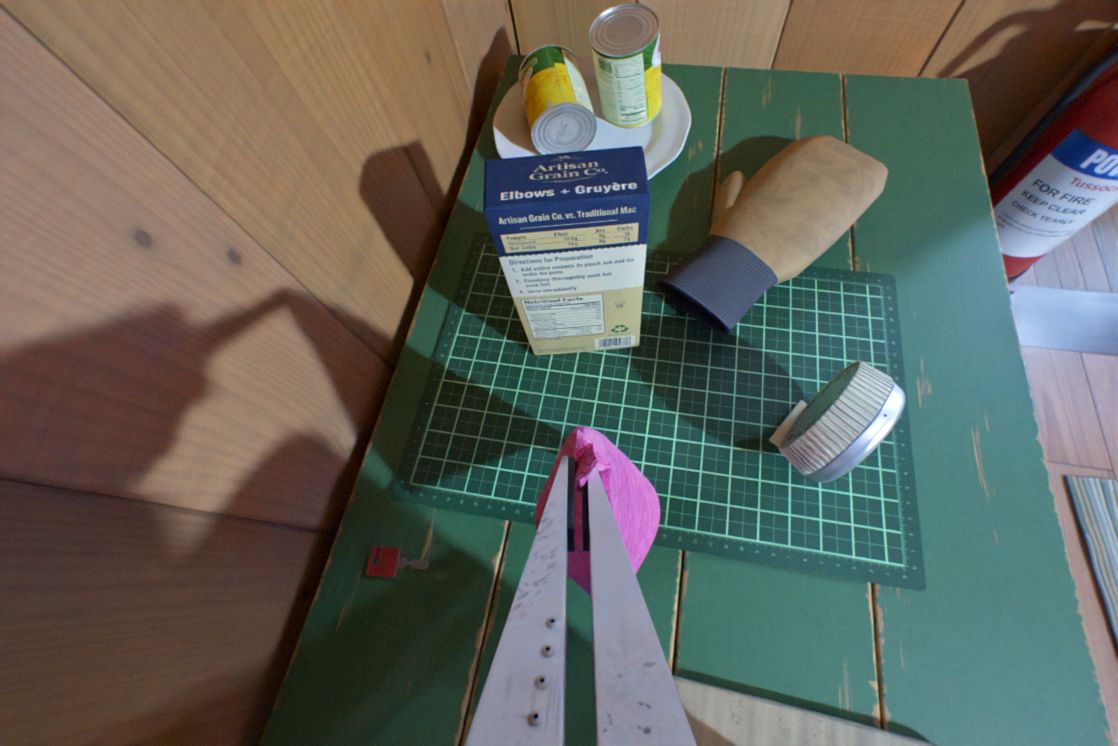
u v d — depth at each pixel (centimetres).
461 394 48.1
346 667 39.2
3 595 22.8
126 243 25.7
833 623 38.6
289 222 36.2
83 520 25.5
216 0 28.8
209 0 28.4
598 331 45.2
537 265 35.6
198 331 30.2
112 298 25.3
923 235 53.3
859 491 42.4
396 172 49.4
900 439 44.0
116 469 26.6
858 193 50.3
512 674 9.7
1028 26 65.7
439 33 54.3
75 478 24.9
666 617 39.4
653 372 48.0
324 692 38.6
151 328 27.4
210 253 30.3
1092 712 35.8
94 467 25.6
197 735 34.5
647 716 9.0
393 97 47.2
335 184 40.6
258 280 34.2
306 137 36.8
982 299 49.7
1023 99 74.1
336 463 45.8
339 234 42.0
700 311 49.4
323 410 43.0
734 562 40.8
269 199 34.2
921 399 45.8
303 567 43.0
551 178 31.2
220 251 31.0
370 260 47.0
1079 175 65.9
